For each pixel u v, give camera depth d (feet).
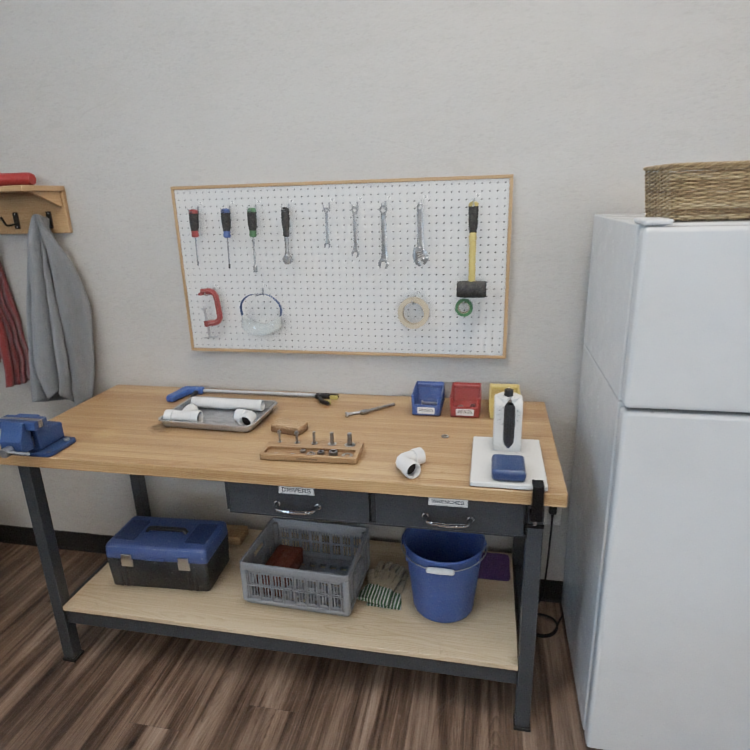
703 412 4.347
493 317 6.609
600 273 5.504
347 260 6.683
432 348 6.802
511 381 6.818
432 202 6.293
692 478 4.454
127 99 6.711
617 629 4.996
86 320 7.449
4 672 6.724
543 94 5.834
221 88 6.458
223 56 6.348
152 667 6.730
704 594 4.731
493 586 6.724
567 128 5.884
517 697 5.694
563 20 5.605
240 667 6.691
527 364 6.717
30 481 6.117
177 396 7.201
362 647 5.905
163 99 6.627
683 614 4.825
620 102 5.719
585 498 5.918
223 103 6.504
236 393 7.335
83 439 6.123
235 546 7.650
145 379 7.846
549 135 5.937
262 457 5.501
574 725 5.841
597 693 5.241
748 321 4.031
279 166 6.594
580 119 5.835
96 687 6.477
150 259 7.280
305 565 7.149
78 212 7.282
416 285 6.610
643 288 4.104
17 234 7.557
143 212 7.104
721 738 5.122
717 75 5.490
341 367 7.205
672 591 4.780
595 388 5.570
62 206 7.222
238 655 6.868
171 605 6.573
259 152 6.591
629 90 5.672
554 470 5.134
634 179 5.903
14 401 8.421
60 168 7.147
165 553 6.678
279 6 6.078
